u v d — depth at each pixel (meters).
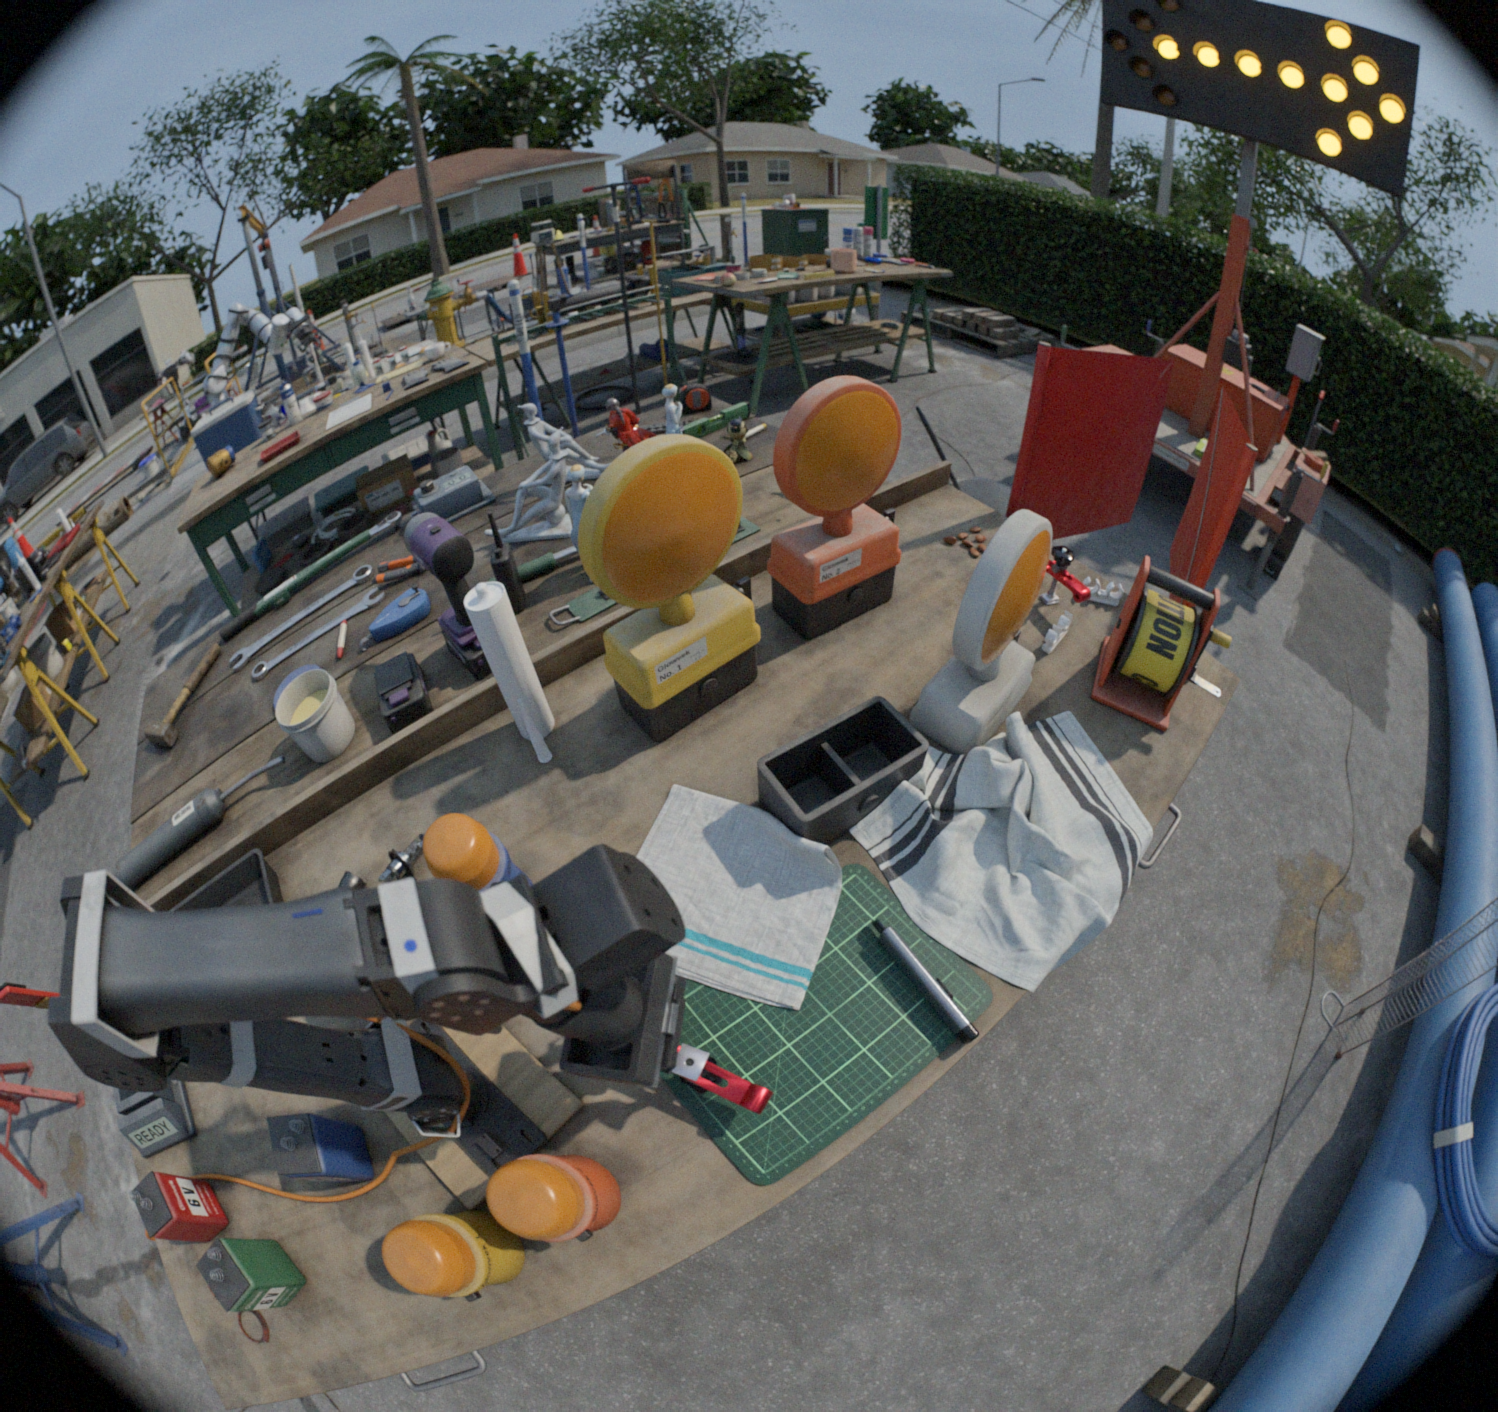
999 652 0.685
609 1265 0.355
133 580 2.870
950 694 0.724
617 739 0.775
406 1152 0.385
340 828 0.678
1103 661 0.816
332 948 0.217
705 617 0.722
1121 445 1.100
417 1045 0.376
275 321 1.935
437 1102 0.351
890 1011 0.533
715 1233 0.385
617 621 0.858
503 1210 0.294
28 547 4.250
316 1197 0.342
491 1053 0.494
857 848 0.663
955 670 0.750
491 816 0.699
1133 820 0.654
